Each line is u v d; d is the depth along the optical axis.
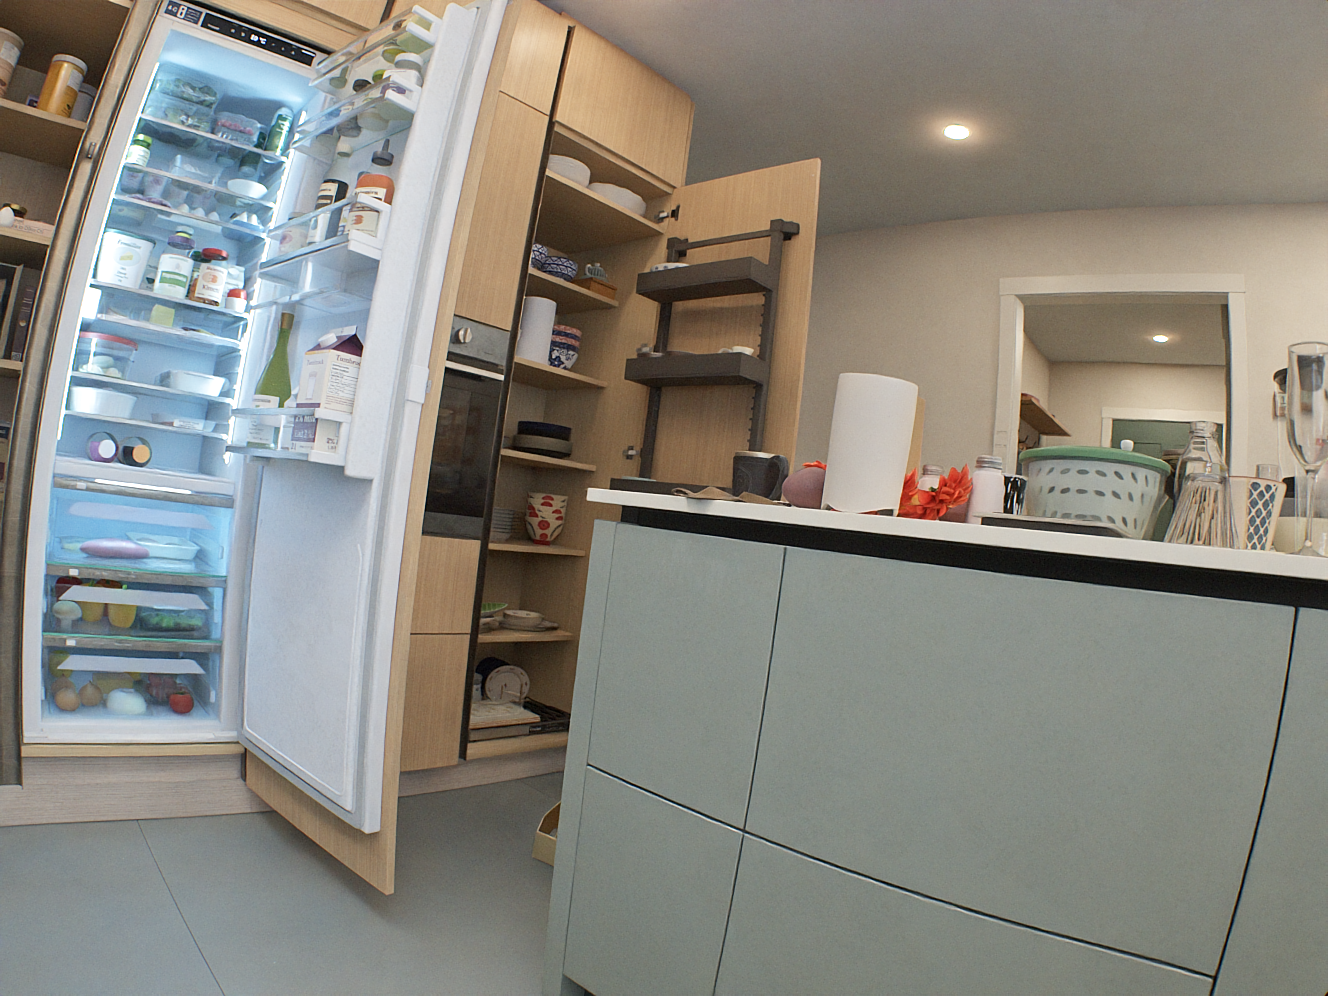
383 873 1.274
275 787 1.520
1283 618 0.536
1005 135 2.509
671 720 1.022
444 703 2.040
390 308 1.299
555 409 2.909
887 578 0.837
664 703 1.034
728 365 2.136
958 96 2.331
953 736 0.757
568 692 2.680
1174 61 1.741
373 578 1.284
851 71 2.328
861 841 0.808
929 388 3.406
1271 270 2.323
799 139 2.893
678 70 2.498
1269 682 0.537
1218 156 2.147
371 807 1.264
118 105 1.286
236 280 1.803
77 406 1.474
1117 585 0.701
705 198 2.507
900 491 0.898
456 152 1.313
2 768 1.199
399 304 1.312
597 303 2.724
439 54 1.305
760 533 1.022
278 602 1.467
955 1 1.814
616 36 2.316
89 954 0.922
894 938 0.756
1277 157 2.009
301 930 1.207
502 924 1.405
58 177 1.566
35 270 1.561
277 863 1.444
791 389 2.199
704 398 2.412
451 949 1.270
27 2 1.182
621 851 1.053
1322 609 0.542
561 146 2.324
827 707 0.866
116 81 1.279
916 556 0.867
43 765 1.268
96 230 1.319
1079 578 0.731
